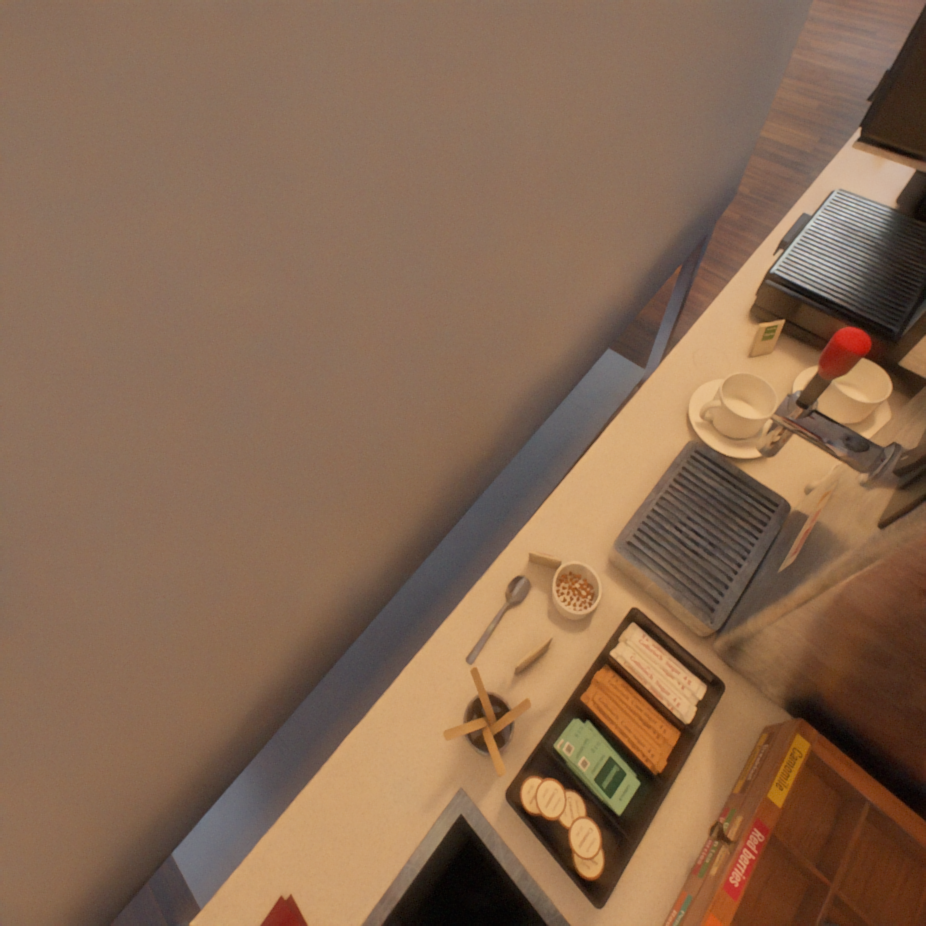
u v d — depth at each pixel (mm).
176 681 446
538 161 469
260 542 437
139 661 395
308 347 364
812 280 809
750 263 952
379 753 582
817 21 3409
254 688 566
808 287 799
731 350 848
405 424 527
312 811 557
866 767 504
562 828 531
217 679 496
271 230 293
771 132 2773
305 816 556
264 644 533
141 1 199
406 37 297
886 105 586
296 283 327
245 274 295
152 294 260
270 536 444
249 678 545
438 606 1339
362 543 590
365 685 1252
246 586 454
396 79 307
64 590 309
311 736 1203
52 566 295
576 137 499
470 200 421
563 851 521
